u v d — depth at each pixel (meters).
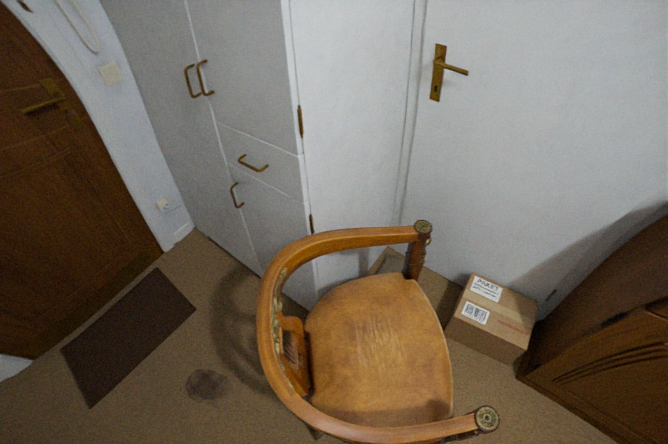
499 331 1.184
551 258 1.102
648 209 0.801
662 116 0.675
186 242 1.854
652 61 0.638
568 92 0.750
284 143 0.790
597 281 0.936
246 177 1.029
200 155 1.163
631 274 0.777
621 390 0.859
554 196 0.959
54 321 1.327
